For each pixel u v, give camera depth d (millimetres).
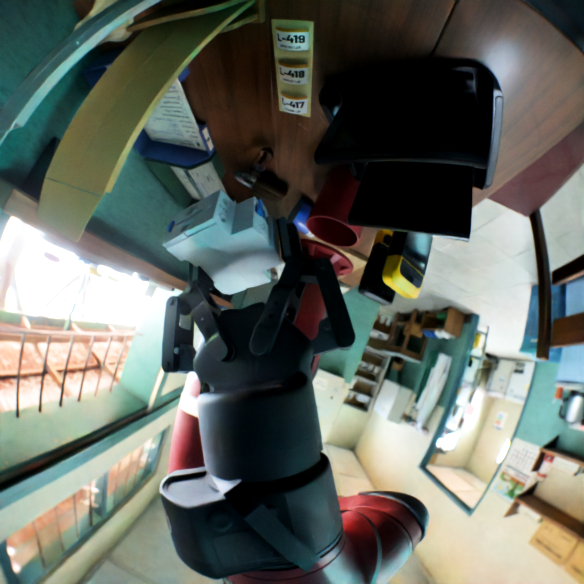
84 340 2233
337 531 81
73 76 137
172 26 93
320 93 174
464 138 99
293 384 121
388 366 3982
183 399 354
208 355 137
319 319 577
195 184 494
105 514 512
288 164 340
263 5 99
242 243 150
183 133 310
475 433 3683
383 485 2305
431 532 1130
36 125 132
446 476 3056
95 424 495
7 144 100
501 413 3402
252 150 334
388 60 129
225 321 143
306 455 96
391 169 227
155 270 365
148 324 872
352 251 553
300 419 104
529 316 1192
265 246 155
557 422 731
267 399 100
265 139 299
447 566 656
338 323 127
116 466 891
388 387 3240
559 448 594
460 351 2312
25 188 156
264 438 92
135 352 847
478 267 1483
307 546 67
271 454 89
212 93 231
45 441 279
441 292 2254
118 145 99
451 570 591
